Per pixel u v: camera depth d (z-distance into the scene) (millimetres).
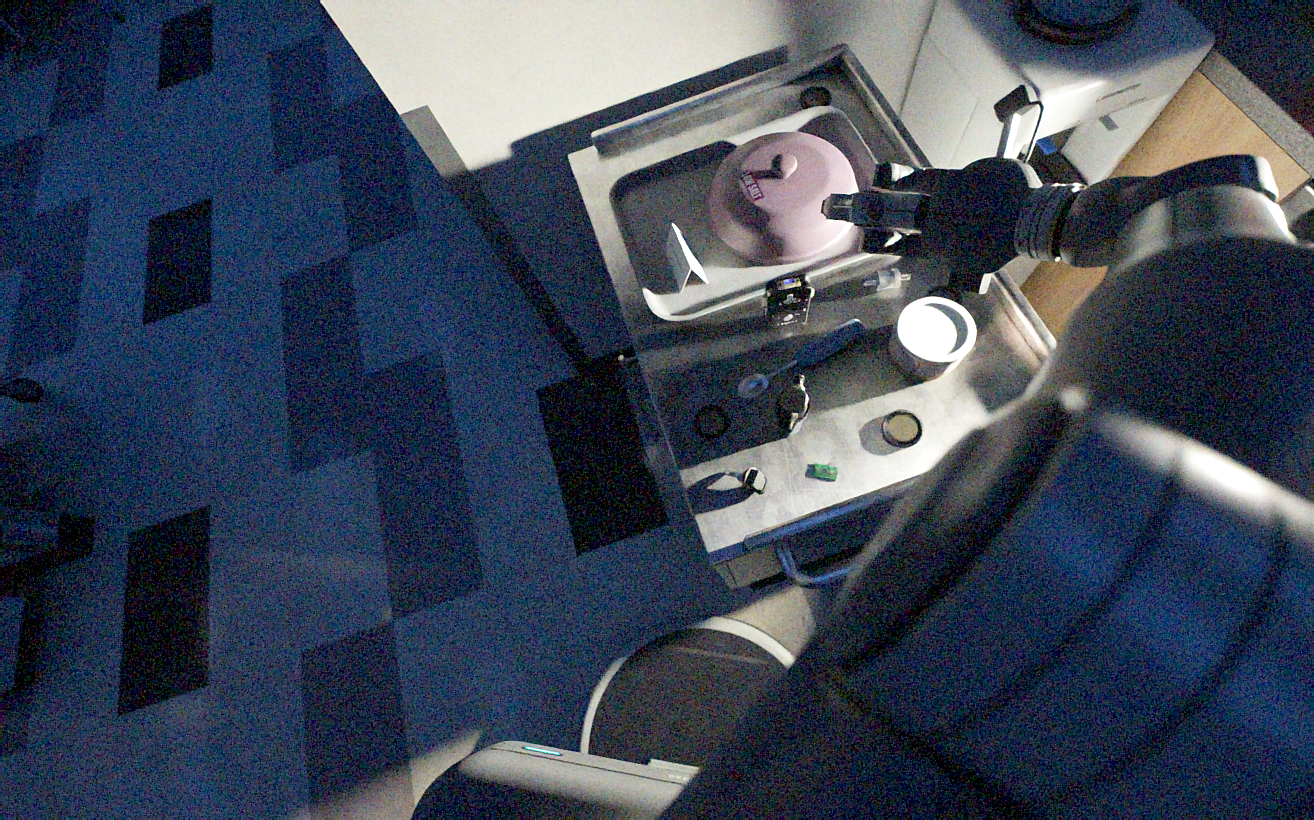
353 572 1778
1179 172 356
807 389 785
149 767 1643
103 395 2173
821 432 760
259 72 2787
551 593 1672
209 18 3018
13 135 2868
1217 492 108
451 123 962
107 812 1613
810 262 855
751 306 845
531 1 831
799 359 776
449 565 1745
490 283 2121
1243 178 343
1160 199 362
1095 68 865
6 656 1715
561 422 1872
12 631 1750
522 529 1756
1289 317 153
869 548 164
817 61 975
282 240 2347
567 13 862
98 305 2351
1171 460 112
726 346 826
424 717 1593
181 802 1597
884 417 756
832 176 830
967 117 1025
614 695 1308
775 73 974
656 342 844
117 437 2091
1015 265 1359
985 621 106
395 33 813
